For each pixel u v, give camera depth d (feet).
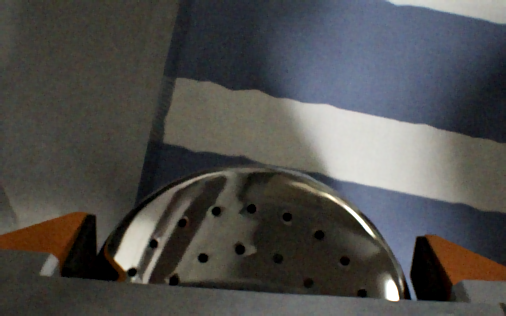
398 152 0.808
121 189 0.841
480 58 0.810
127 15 0.866
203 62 0.845
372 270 0.495
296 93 0.829
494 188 0.790
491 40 0.811
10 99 0.870
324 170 0.815
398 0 0.829
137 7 0.866
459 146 0.801
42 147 0.858
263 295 0.401
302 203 0.506
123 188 0.841
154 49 0.857
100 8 0.871
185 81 0.845
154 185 0.835
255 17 0.845
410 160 0.806
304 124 0.824
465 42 0.814
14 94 0.870
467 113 0.805
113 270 0.515
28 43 0.876
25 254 0.457
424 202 0.799
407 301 0.403
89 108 0.857
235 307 0.388
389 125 0.813
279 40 0.838
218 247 0.502
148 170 0.838
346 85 0.824
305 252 0.496
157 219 0.515
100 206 0.842
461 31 0.816
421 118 0.810
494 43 0.810
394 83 0.818
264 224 0.503
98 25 0.869
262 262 0.497
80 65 0.865
